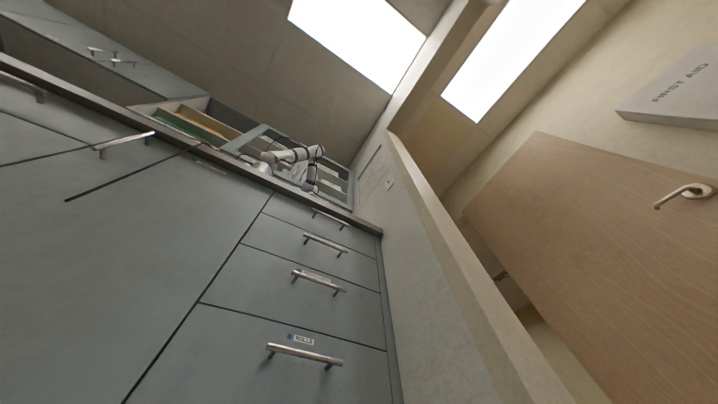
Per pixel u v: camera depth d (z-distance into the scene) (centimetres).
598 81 181.8
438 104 230.2
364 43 201.0
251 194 76.6
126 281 41.8
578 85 194.5
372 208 127.4
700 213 103.1
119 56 151.1
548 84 222.3
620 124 155.0
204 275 49.0
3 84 61.5
